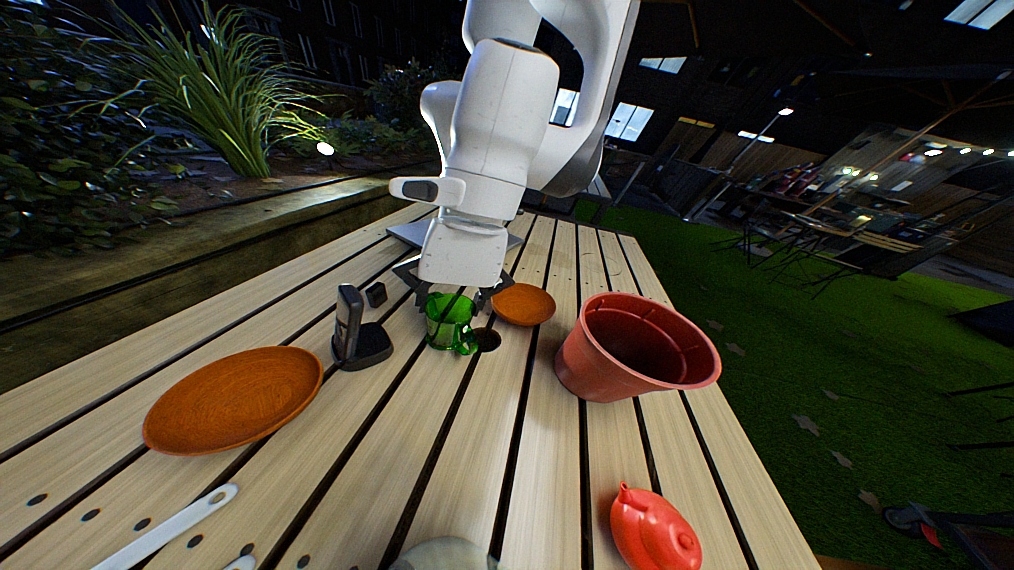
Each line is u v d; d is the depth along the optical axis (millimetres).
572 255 730
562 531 227
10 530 172
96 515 184
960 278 4862
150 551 173
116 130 654
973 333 2553
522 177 236
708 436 334
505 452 271
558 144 273
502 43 177
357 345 319
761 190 5093
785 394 1309
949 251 7419
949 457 1177
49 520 181
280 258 817
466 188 222
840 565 421
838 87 2378
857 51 1342
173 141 678
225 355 298
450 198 226
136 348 285
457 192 222
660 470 287
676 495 269
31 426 216
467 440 273
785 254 3738
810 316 2141
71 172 522
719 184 6893
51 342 451
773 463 981
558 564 210
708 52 1832
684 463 299
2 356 410
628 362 387
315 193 919
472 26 345
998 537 713
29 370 441
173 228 593
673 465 294
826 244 4876
